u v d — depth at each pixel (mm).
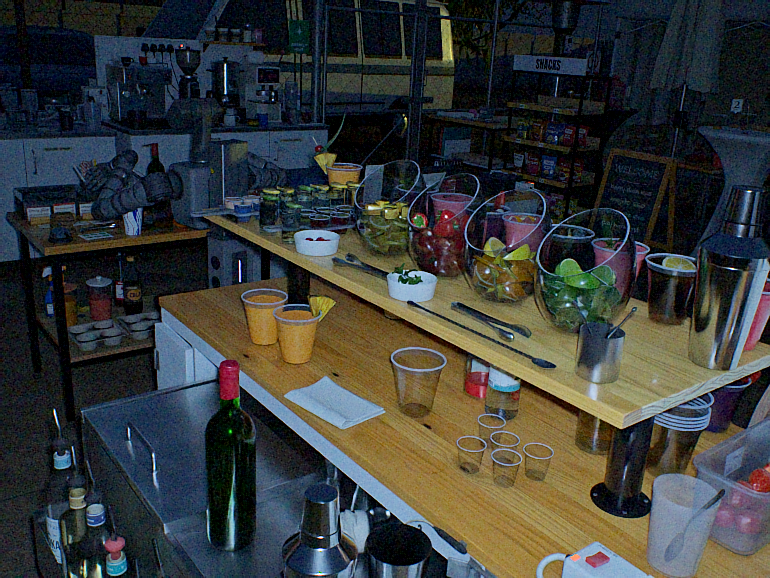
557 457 1148
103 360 2951
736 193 944
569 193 5877
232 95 5455
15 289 4438
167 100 5443
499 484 1069
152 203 2566
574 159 5794
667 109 8588
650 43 8080
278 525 1196
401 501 1058
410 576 936
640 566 914
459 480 1073
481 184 3959
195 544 1141
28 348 3650
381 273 1299
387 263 1396
